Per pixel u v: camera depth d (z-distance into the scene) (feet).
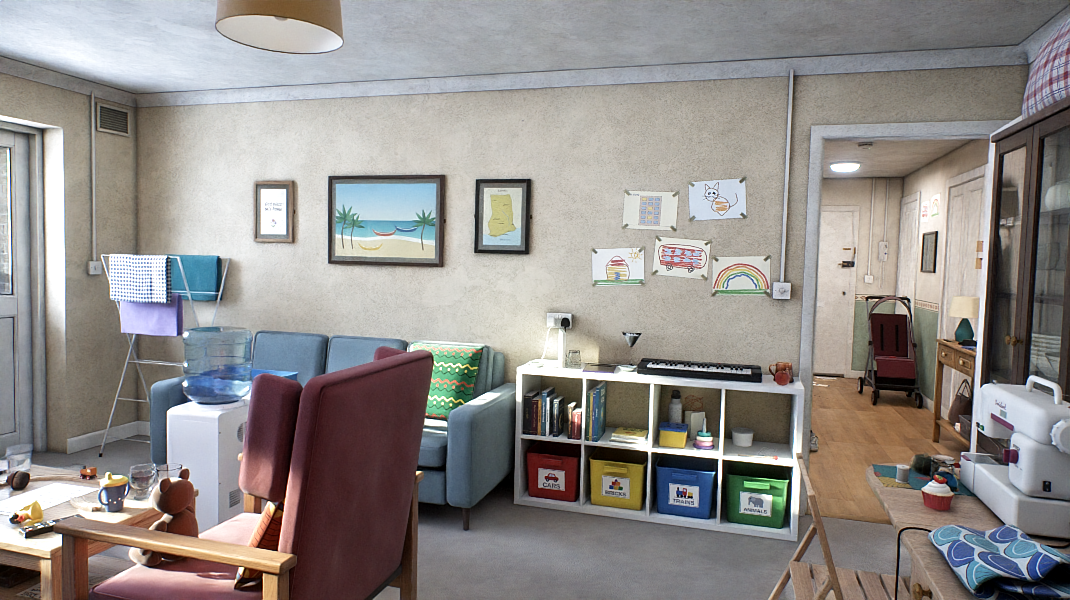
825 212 27.174
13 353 14.230
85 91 14.599
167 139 15.647
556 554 10.214
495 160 13.410
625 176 12.697
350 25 10.537
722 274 12.274
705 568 9.874
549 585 9.237
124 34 11.267
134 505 7.856
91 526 5.708
